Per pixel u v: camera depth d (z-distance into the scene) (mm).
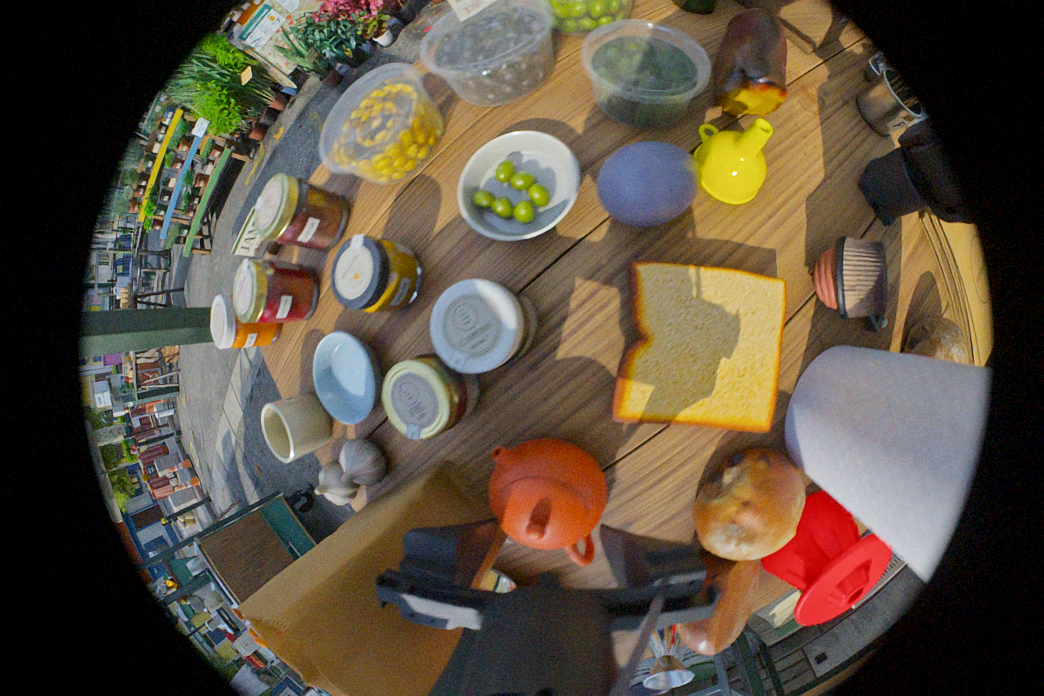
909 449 65
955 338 90
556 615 76
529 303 211
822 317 172
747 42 106
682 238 194
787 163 163
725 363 177
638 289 187
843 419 121
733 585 151
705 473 207
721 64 136
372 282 189
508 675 50
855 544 109
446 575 110
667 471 213
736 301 171
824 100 137
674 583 98
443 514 209
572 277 214
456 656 1029
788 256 175
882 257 100
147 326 156
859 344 164
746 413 176
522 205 190
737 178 155
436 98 220
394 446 266
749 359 172
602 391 218
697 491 209
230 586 640
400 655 98
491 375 235
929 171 61
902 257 138
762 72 108
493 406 238
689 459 209
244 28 544
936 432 51
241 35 568
